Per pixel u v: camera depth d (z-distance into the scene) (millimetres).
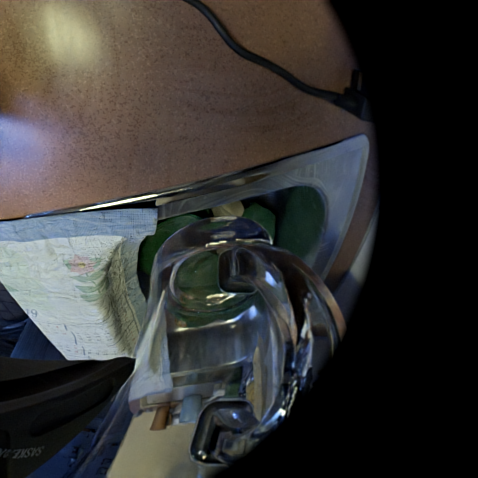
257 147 132
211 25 108
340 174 85
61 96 182
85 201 222
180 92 144
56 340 384
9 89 194
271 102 110
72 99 180
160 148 171
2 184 247
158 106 157
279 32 79
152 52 138
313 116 90
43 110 193
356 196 74
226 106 132
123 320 351
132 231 207
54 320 335
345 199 86
